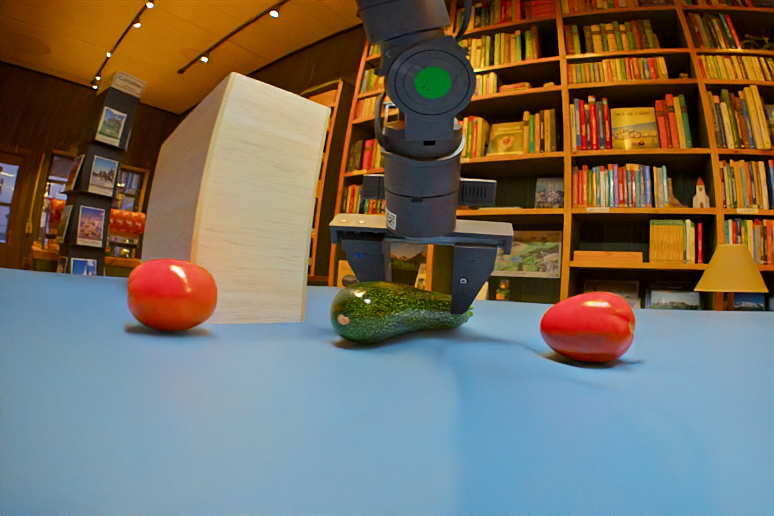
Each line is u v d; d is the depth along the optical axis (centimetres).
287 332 28.4
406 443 10.6
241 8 238.9
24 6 114.7
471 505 7.1
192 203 27.4
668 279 166.2
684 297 153.6
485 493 7.7
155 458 6.4
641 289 171.7
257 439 9.2
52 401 6.7
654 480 7.7
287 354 20.9
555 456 9.9
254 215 30.9
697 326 44.3
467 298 33.9
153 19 221.3
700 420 11.7
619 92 165.1
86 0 156.8
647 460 9.0
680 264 140.0
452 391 16.7
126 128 99.0
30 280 29.6
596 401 15.3
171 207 32.9
